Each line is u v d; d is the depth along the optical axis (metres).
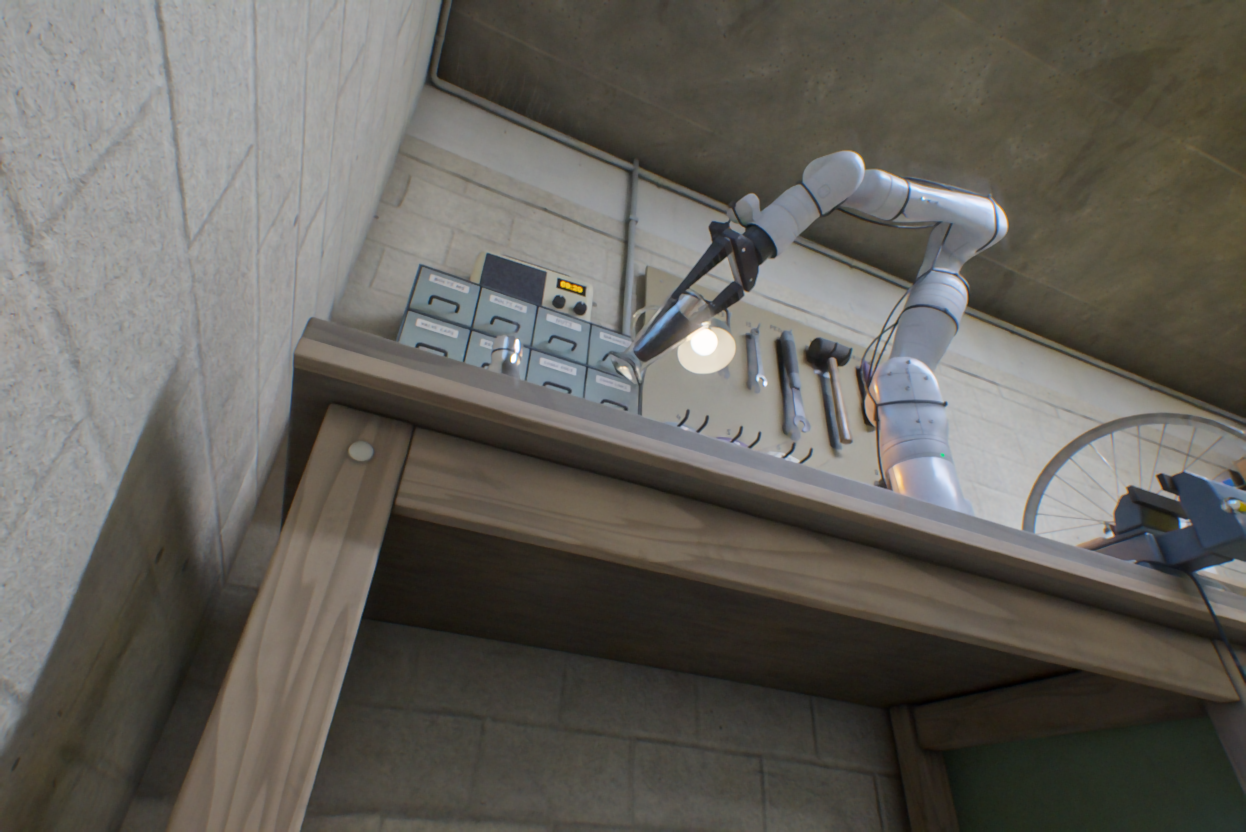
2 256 0.261
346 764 0.928
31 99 0.252
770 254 1.105
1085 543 0.946
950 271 1.177
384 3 0.875
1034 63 1.687
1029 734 1.086
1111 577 0.776
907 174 1.948
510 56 1.721
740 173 1.966
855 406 1.762
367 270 1.364
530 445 0.585
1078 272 2.224
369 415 0.549
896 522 0.674
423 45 1.458
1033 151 1.878
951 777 1.269
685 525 0.629
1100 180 1.945
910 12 1.600
